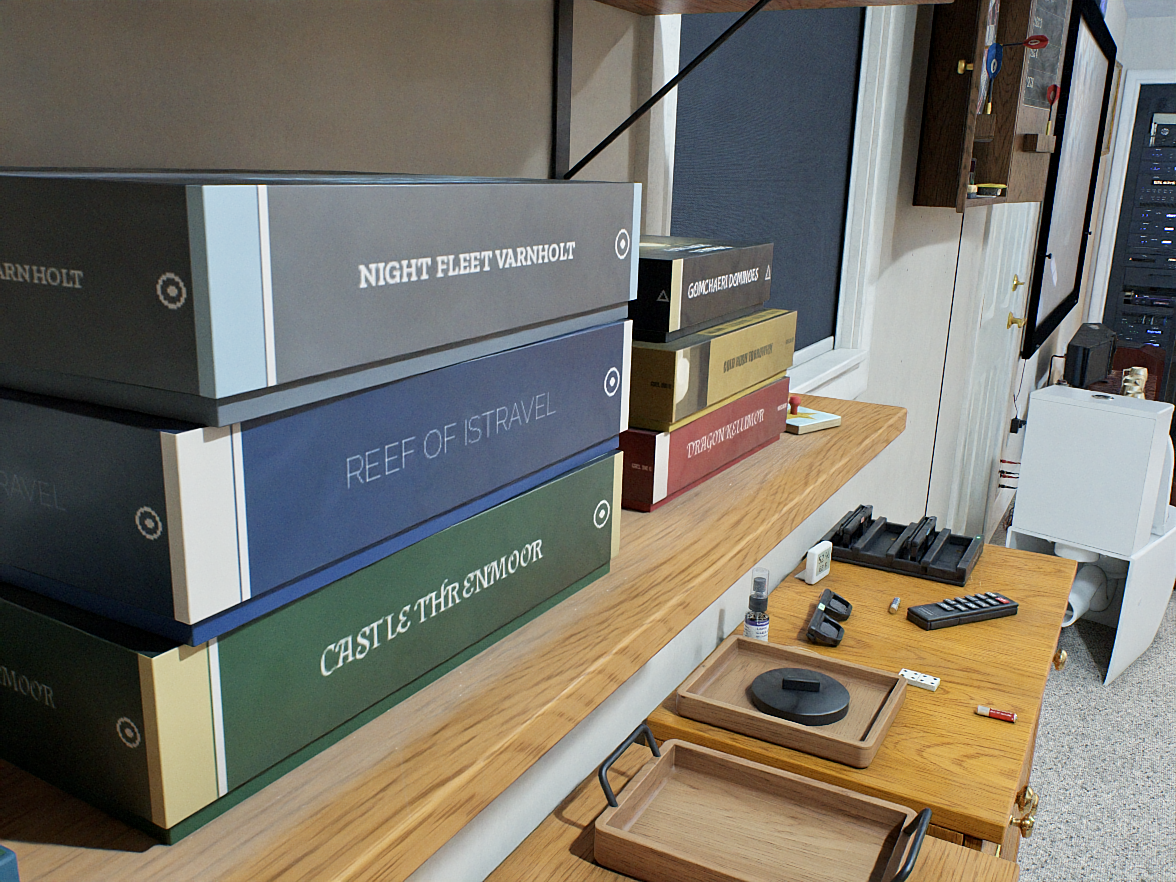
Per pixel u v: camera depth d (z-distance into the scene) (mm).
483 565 431
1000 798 1085
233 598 307
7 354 315
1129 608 3003
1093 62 5062
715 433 692
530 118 847
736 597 1508
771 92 1402
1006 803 1077
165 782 305
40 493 315
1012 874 968
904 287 2175
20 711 338
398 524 372
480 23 770
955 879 958
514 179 484
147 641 304
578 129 916
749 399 735
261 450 308
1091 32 4743
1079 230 5904
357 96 668
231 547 303
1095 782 2557
